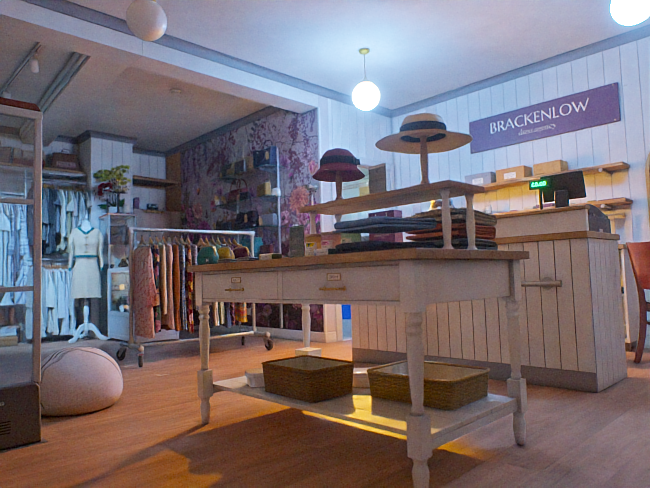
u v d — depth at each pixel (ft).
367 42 14.765
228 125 22.063
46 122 19.319
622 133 14.833
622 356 10.377
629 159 14.685
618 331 10.310
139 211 23.755
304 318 9.675
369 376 6.901
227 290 7.386
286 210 19.295
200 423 8.092
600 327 9.575
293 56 15.536
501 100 17.595
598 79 15.341
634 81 14.639
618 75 14.946
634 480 5.389
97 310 22.085
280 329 19.312
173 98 18.750
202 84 15.676
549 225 9.878
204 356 8.102
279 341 18.414
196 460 6.421
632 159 14.630
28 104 7.638
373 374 6.845
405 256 5.075
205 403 8.046
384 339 12.863
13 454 6.882
